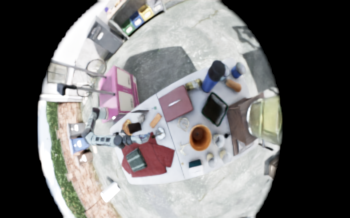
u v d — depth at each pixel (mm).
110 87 965
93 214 1874
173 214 1545
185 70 1132
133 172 762
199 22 830
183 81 516
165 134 610
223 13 553
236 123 321
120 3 577
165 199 1563
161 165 634
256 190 677
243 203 807
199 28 868
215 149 479
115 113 957
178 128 569
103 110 942
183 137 562
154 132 643
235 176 936
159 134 571
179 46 1092
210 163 461
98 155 2558
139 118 622
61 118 1960
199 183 1234
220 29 706
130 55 1492
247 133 245
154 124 619
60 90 272
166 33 1124
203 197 1215
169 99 487
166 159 624
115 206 2930
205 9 680
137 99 1409
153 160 665
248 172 808
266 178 572
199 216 1271
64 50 702
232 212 917
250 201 722
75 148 2033
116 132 773
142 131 684
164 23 1089
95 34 852
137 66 1450
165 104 500
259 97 191
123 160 826
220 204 1060
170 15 997
